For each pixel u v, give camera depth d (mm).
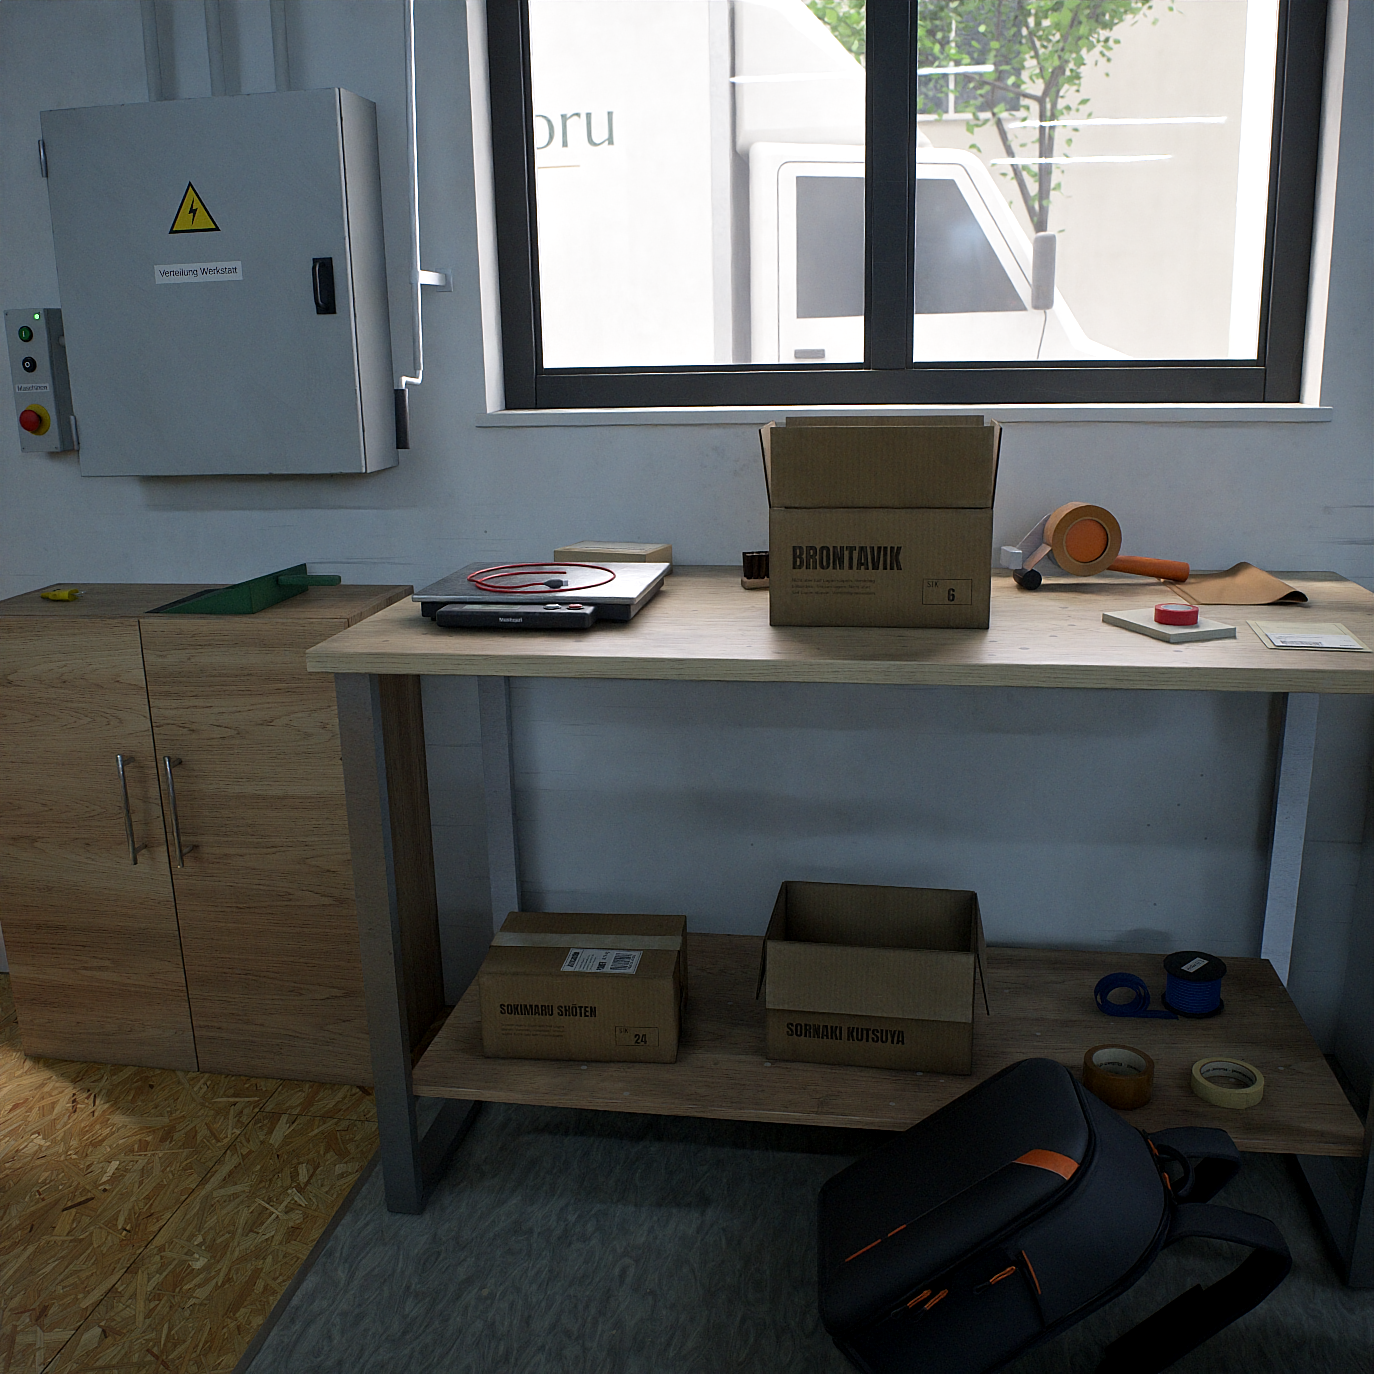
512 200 2353
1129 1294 1811
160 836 2311
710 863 2503
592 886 2554
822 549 1805
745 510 2320
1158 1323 1603
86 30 2284
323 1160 2163
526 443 2351
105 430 2296
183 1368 1708
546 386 2430
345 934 2301
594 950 2069
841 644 1728
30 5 2288
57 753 2303
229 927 2337
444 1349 1742
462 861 2586
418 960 2520
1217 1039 2049
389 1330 1778
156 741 2264
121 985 2408
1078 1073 1967
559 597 1872
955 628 1805
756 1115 1897
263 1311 1815
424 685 2503
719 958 2368
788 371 2355
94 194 2190
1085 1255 1513
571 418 2315
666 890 2532
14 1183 2101
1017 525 2252
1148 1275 1848
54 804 2331
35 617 2247
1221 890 2358
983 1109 1681
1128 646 1685
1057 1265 1520
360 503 2430
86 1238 1968
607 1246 1944
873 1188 1704
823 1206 1767
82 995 2429
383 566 2454
